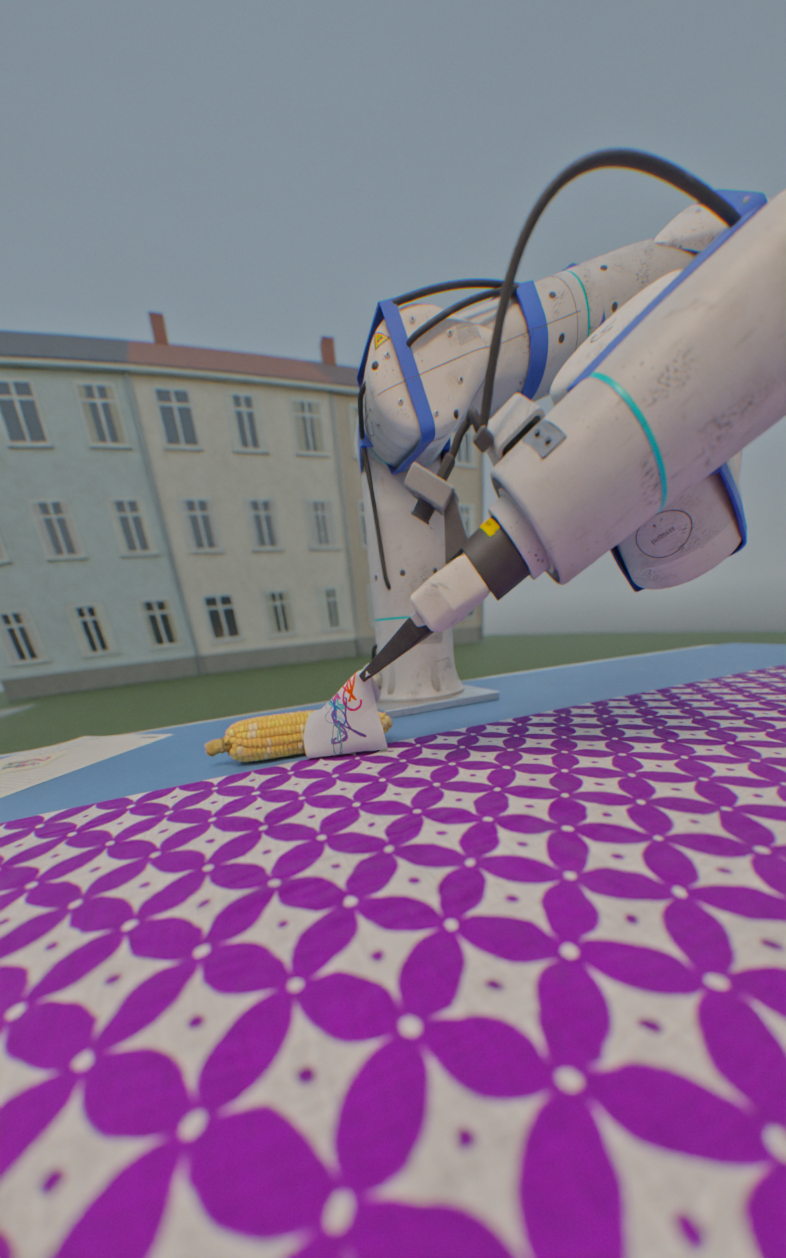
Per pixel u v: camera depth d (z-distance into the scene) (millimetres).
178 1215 80
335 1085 104
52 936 169
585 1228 73
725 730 360
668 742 342
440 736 421
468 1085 102
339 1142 92
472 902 170
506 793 272
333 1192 83
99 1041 120
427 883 185
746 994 117
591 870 183
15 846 257
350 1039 116
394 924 161
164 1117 99
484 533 263
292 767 365
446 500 262
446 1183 83
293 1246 75
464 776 308
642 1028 111
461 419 423
